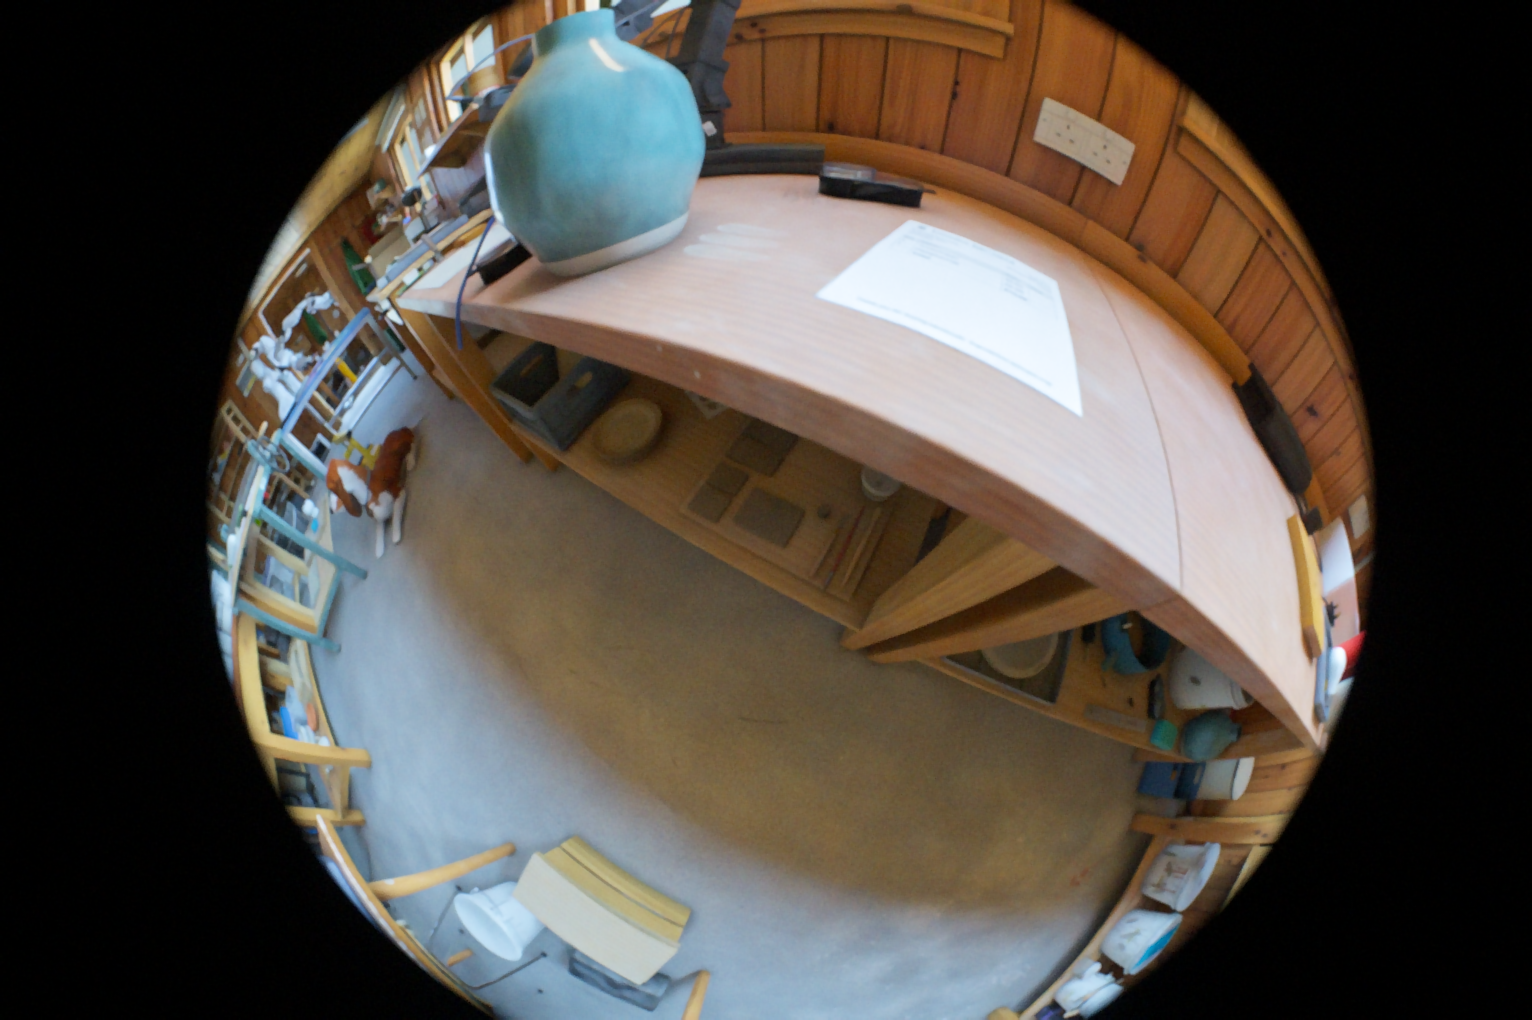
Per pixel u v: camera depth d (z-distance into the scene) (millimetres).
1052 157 225
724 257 180
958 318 153
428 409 1341
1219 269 143
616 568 966
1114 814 545
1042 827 591
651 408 801
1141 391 146
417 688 699
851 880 578
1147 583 97
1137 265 266
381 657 710
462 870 266
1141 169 133
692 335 139
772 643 887
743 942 457
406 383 1526
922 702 814
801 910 528
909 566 675
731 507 714
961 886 532
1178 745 411
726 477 738
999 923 420
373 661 689
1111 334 177
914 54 165
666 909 470
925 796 691
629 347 154
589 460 780
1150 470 115
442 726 660
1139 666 474
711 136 291
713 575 967
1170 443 127
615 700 796
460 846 438
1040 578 261
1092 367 148
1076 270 244
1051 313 173
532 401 858
